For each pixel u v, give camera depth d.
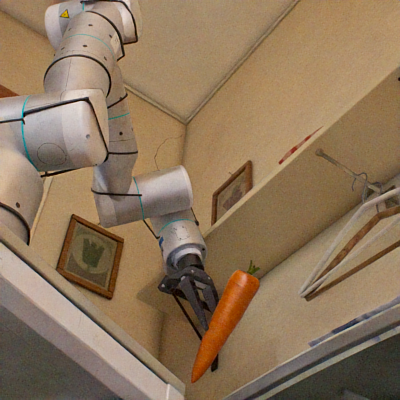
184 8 2.329
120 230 2.079
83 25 1.107
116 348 0.671
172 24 2.377
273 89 2.080
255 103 2.153
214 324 1.240
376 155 1.287
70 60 1.022
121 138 1.319
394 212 1.186
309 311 1.356
